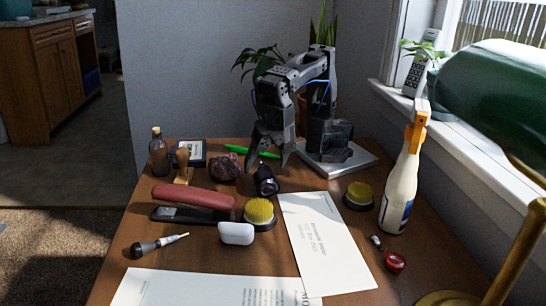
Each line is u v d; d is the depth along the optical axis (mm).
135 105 1364
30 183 1842
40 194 1754
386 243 514
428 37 698
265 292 419
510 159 307
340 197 626
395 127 807
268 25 1288
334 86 625
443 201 607
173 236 490
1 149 2192
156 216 532
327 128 670
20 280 1232
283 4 1258
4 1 1861
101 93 3297
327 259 476
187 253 474
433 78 590
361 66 1021
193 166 690
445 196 601
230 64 1341
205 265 456
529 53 231
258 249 492
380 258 484
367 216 577
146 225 522
